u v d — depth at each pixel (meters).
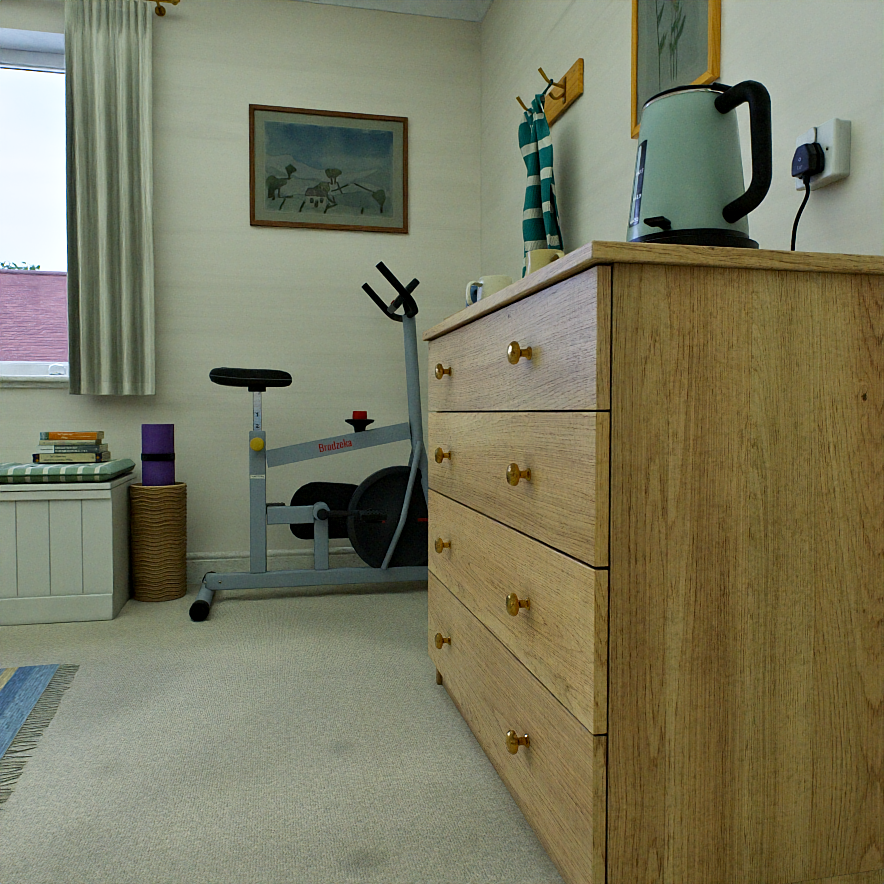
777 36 1.284
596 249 0.853
